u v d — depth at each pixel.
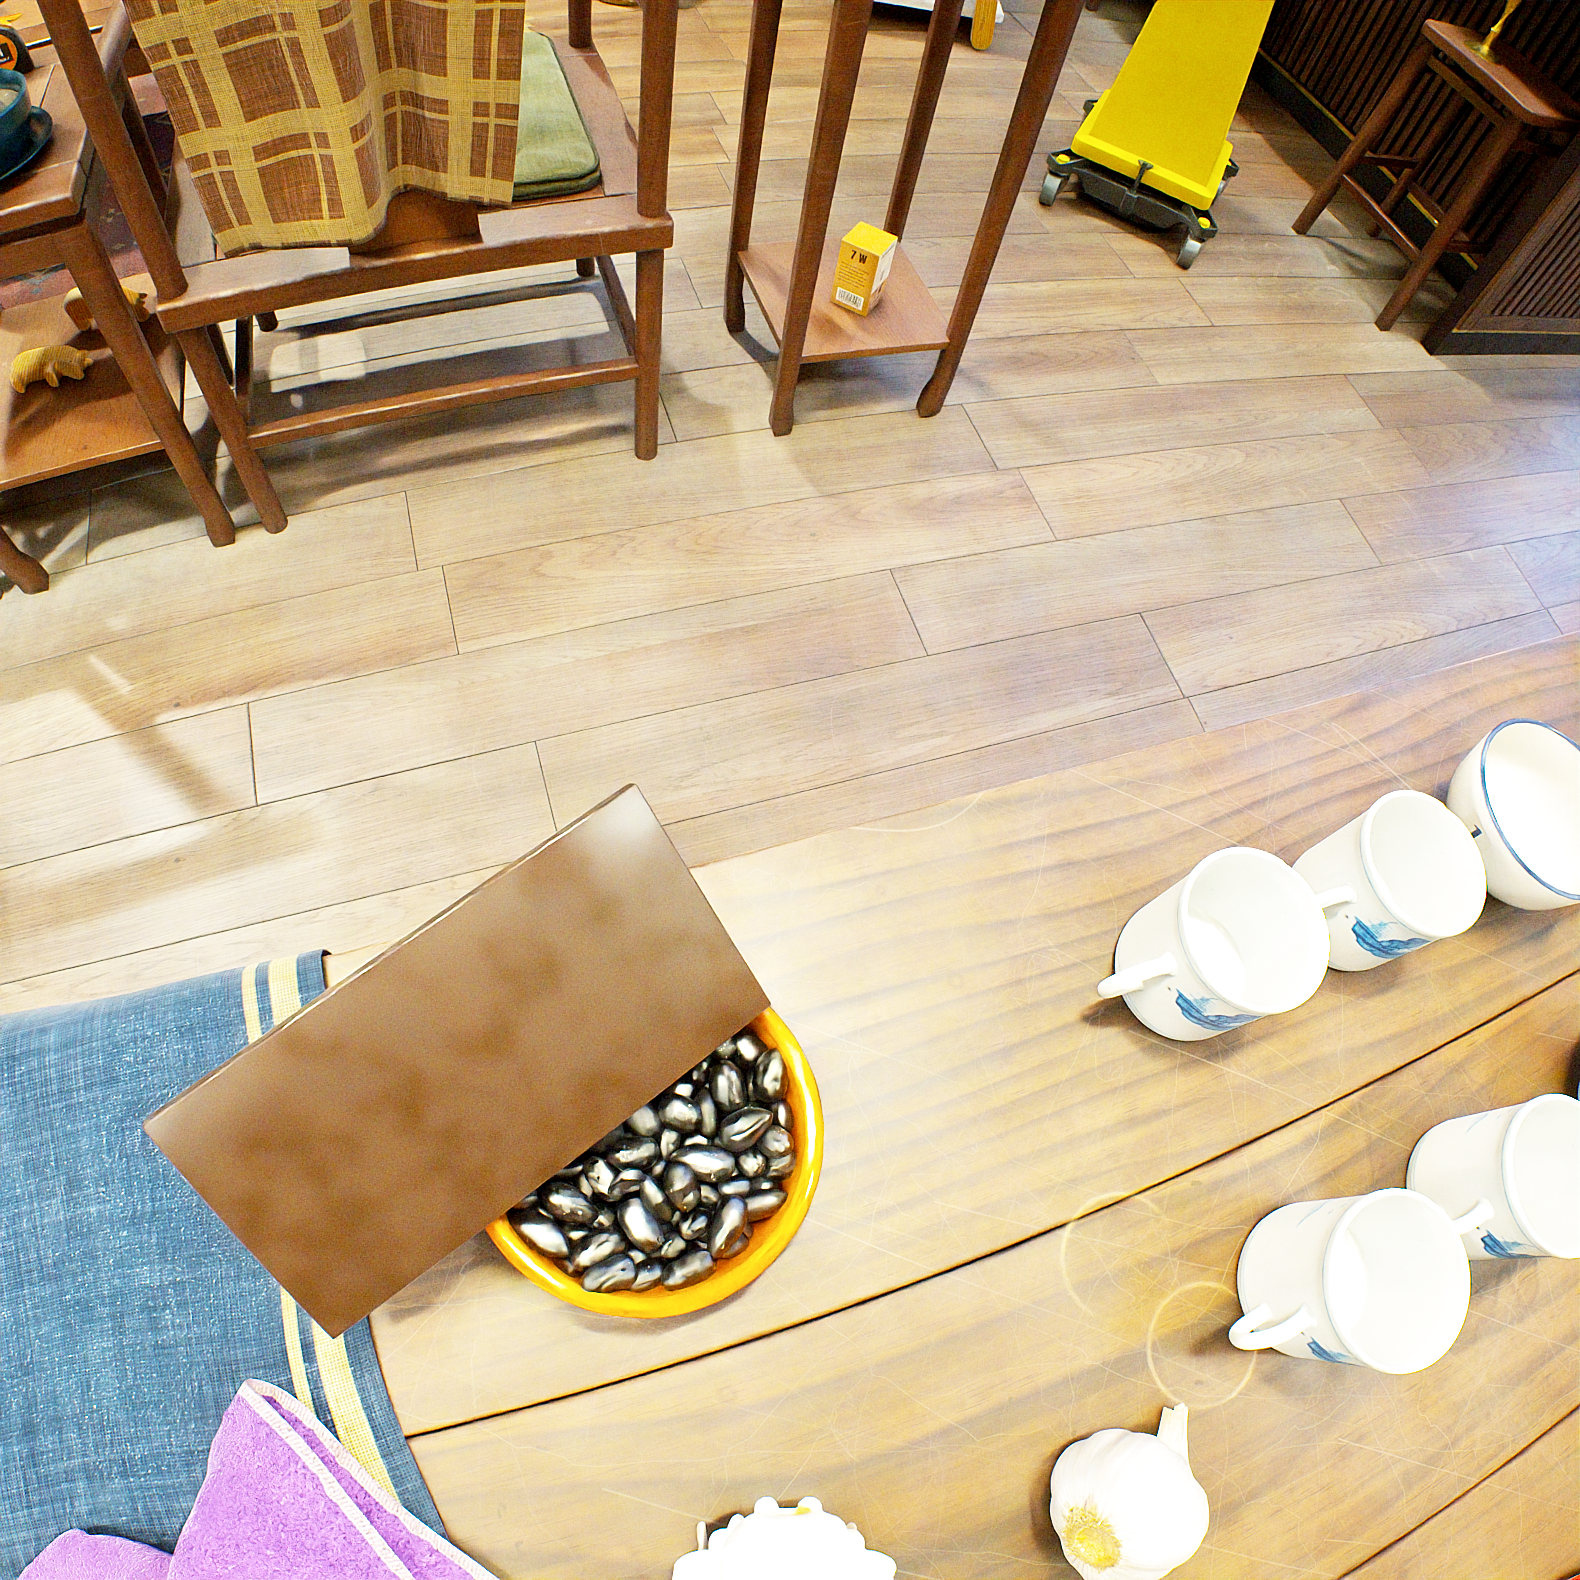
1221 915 0.403
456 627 1.284
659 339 1.244
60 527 1.282
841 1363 0.324
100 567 1.261
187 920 1.075
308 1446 0.276
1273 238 1.973
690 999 0.311
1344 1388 0.334
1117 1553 0.265
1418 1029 0.403
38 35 1.171
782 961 0.385
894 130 1.945
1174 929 0.349
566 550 1.356
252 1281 0.309
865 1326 0.331
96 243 0.851
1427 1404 0.332
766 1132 0.319
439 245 1.007
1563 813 0.433
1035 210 1.872
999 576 1.426
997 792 0.428
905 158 1.370
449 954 0.277
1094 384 1.645
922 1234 0.347
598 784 1.212
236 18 0.686
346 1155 0.265
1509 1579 0.301
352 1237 0.266
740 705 1.282
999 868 0.413
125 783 1.134
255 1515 0.255
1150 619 1.429
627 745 1.239
